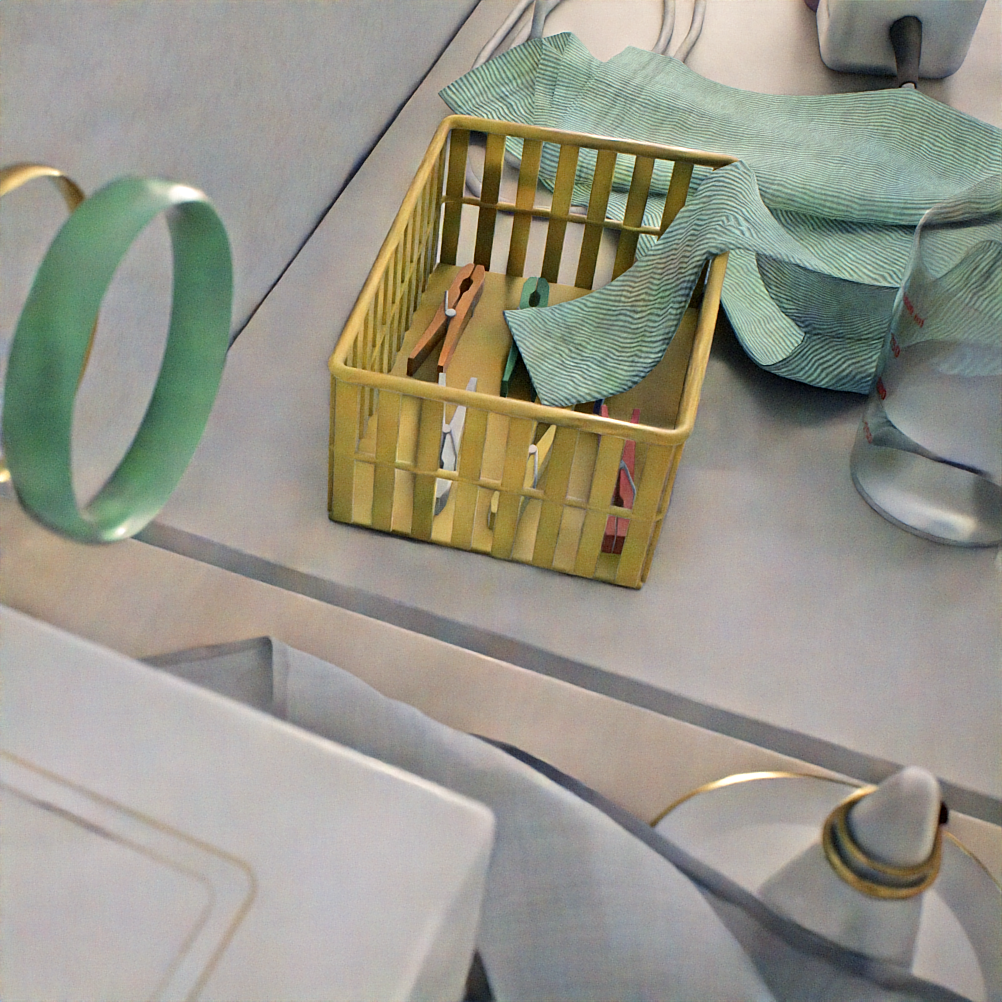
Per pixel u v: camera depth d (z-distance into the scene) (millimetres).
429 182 609
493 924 338
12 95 431
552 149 704
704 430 599
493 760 362
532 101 749
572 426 493
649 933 318
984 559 547
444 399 504
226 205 604
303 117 655
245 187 617
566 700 398
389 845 231
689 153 595
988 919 339
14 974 219
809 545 555
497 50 808
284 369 634
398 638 414
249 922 223
